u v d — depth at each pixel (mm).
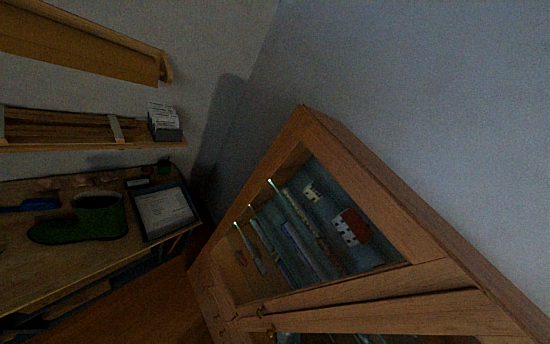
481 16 375
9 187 579
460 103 421
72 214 628
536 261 388
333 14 579
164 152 955
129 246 663
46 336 792
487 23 372
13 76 431
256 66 871
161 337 997
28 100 479
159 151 926
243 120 1030
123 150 776
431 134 468
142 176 882
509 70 364
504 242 415
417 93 471
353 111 594
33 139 451
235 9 630
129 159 844
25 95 468
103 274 765
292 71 731
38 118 474
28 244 524
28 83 455
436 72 439
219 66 764
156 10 502
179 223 828
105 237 619
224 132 1160
